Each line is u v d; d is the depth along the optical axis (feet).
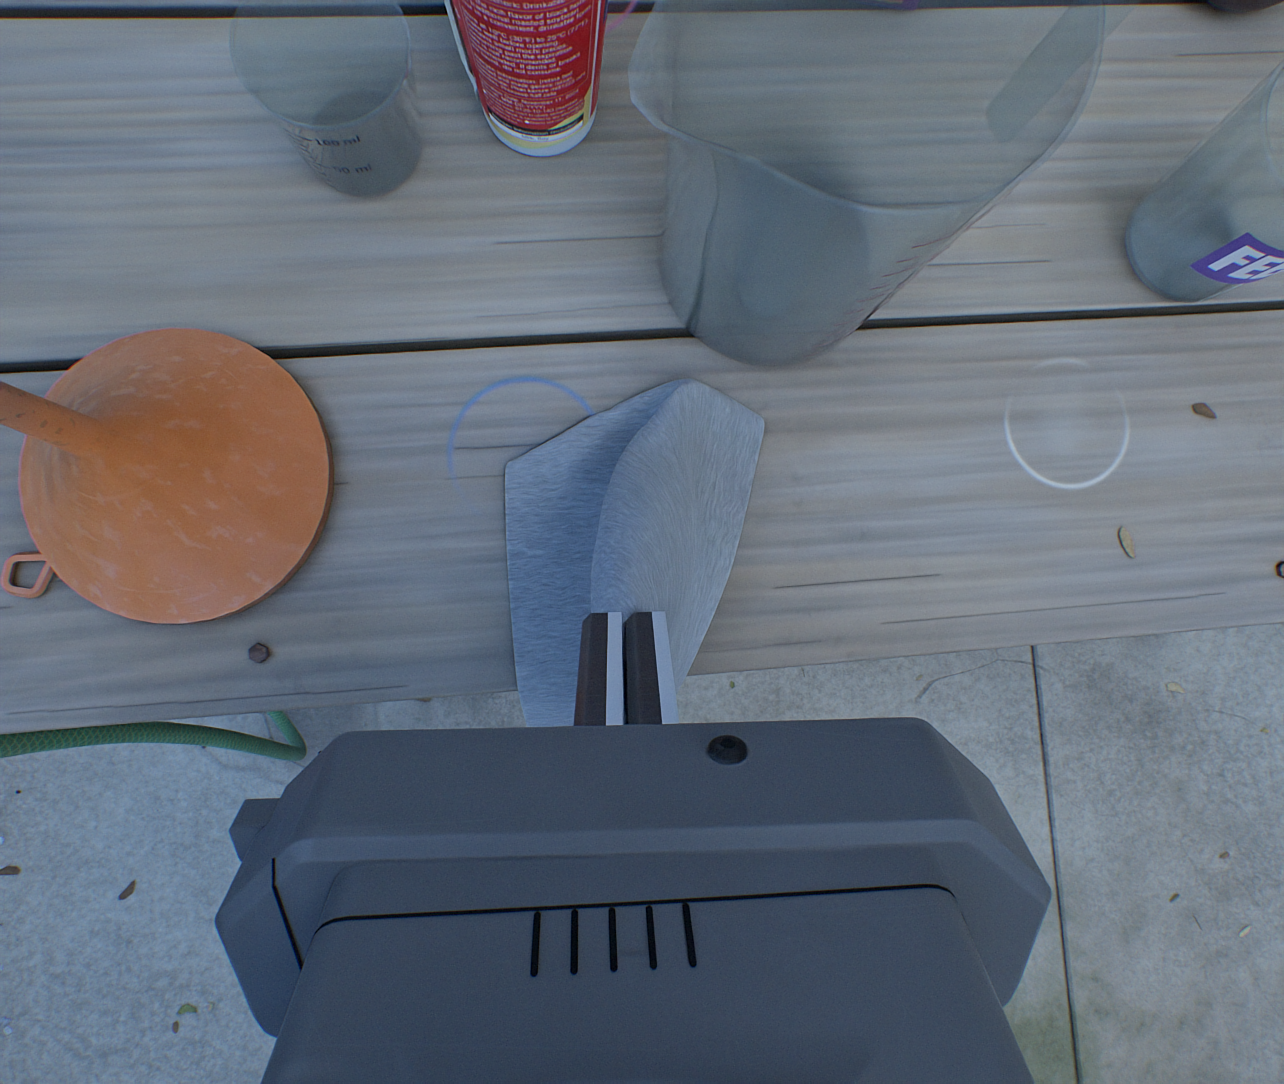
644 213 1.169
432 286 1.136
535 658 1.106
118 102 1.113
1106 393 1.213
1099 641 4.156
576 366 1.144
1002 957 0.402
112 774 3.695
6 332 1.081
